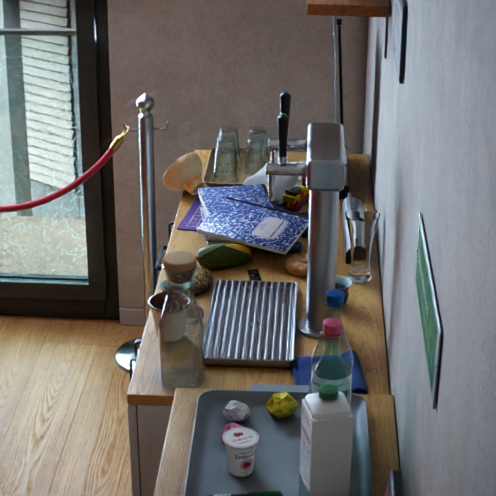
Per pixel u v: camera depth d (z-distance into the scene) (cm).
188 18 412.3
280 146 250.4
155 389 252.5
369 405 238.2
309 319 274.1
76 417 405.0
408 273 217.8
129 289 457.9
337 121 425.1
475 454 124.1
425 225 188.2
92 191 442.9
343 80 418.6
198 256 302.1
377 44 345.6
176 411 235.8
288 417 233.4
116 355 439.7
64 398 415.8
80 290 460.6
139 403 251.4
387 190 284.8
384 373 259.0
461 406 137.1
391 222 267.7
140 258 452.1
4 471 375.8
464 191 141.0
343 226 325.0
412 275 209.2
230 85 421.7
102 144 437.5
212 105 425.2
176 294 273.1
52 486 369.2
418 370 191.9
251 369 260.3
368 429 226.1
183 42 416.1
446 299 156.3
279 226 312.0
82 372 431.8
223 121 427.5
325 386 199.1
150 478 259.5
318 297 270.5
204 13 411.3
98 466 379.5
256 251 314.1
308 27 411.3
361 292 293.4
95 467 379.0
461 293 141.1
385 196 291.9
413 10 220.0
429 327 171.5
